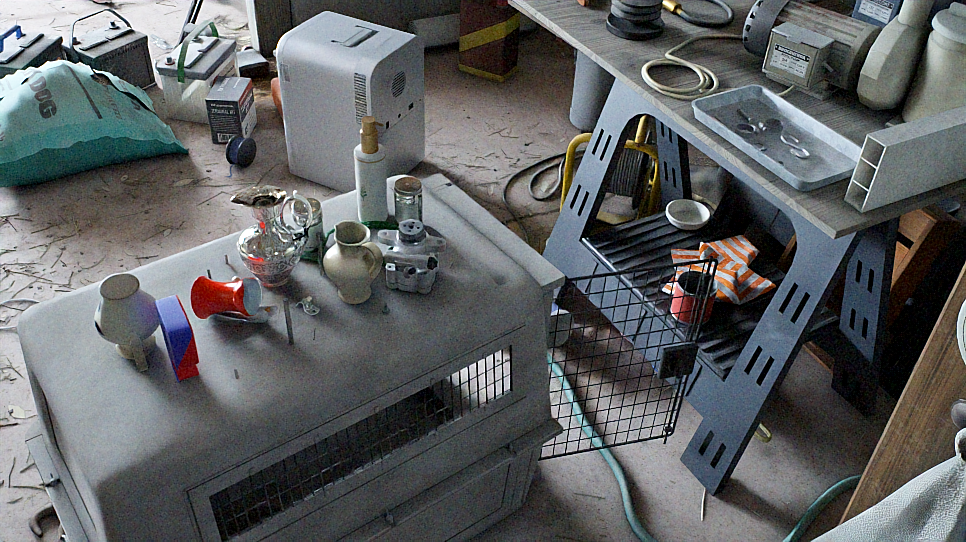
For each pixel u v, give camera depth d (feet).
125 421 4.166
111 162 9.382
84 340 4.565
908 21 5.289
